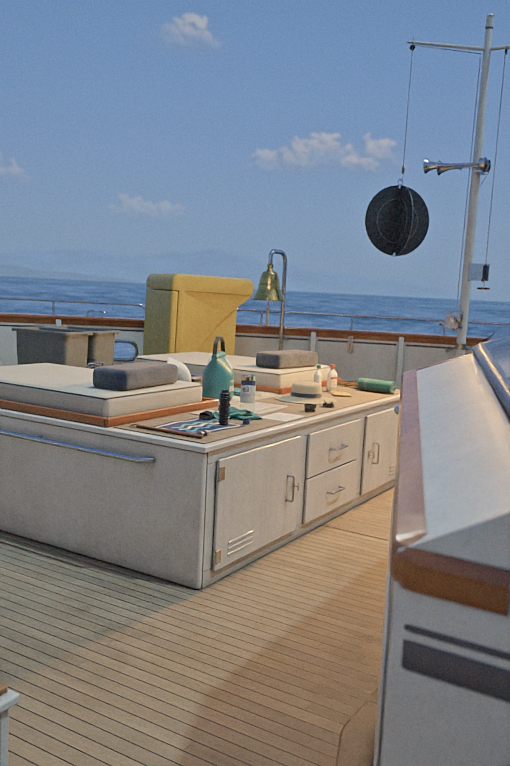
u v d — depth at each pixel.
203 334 6.063
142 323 7.139
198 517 3.007
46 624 2.683
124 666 2.417
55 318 7.020
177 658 2.486
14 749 1.970
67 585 3.033
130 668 2.407
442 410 1.411
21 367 4.188
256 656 2.526
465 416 1.303
